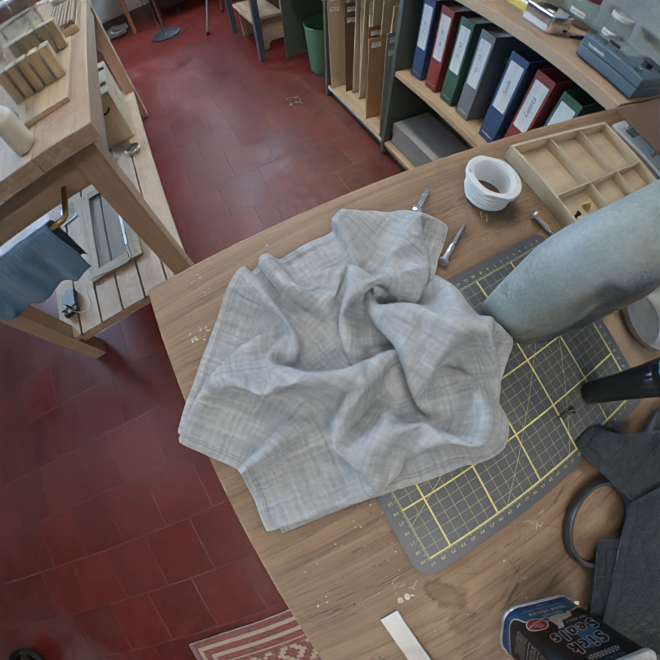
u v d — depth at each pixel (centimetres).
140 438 104.5
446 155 116.9
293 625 83.5
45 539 91.2
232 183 137.1
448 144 119.0
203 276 31.5
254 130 148.1
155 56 183.4
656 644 14.5
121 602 85.2
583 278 16.2
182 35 192.3
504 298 23.8
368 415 25.2
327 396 24.9
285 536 24.1
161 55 183.1
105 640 79.5
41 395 109.4
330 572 23.1
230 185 136.8
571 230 16.3
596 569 20.1
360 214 31.8
